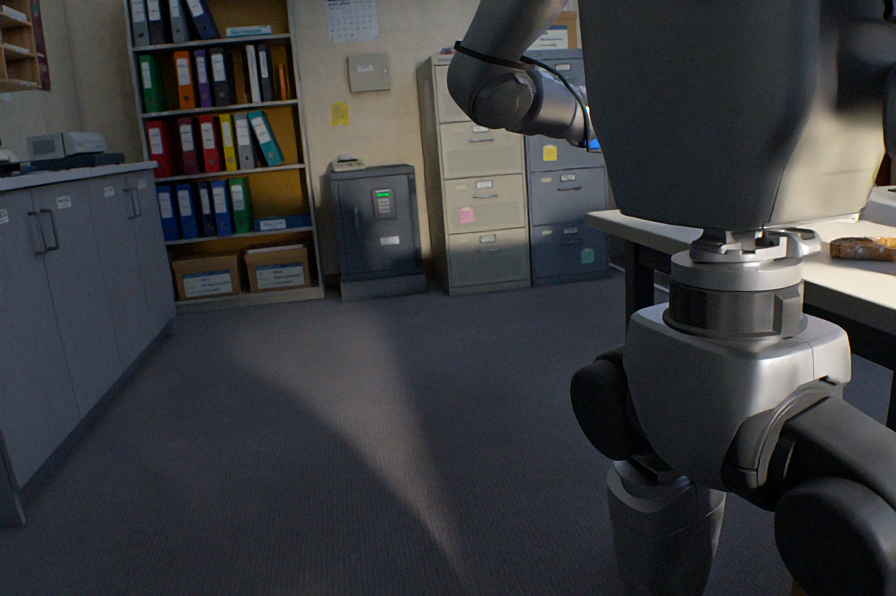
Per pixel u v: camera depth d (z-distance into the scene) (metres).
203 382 2.534
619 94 0.403
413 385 2.350
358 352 2.765
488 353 2.625
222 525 1.533
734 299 0.380
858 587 0.311
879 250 0.639
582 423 0.570
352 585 1.288
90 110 3.659
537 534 1.411
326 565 1.358
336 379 2.468
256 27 3.426
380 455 1.841
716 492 0.558
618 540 0.598
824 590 0.337
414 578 1.297
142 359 2.836
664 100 0.366
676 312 0.417
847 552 0.313
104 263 2.330
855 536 0.304
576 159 3.527
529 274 3.631
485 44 0.543
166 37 3.393
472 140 3.381
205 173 3.537
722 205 0.343
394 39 3.844
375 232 3.593
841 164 0.330
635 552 0.574
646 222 1.010
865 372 2.073
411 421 2.051
